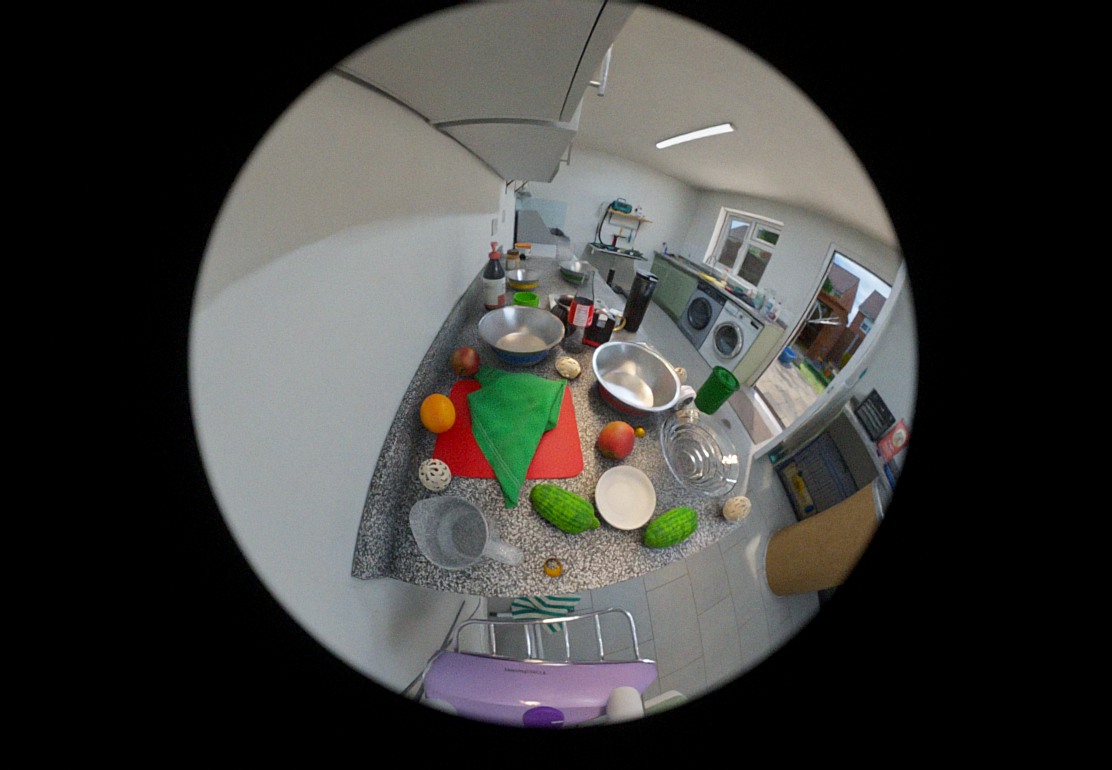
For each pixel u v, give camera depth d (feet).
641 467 1.007
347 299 0.492
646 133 3.951
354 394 0.557
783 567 1.183
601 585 0.542
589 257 10.919
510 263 3.047
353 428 0.532
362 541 0.380
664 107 2.253
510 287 2.627
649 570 0.581
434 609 0.634
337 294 0.439
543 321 1.741
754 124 1.232
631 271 11.603
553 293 2.628
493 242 1.660
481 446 0.980
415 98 0.298
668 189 8.093
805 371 9.275
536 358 1.447
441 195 1.031
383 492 0.578
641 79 1.526
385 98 0.223
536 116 0.616
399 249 0.760
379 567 0.381
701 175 5.656
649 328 8.708
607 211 8.822
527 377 1.332
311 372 0.353
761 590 1.223
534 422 1.051
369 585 0.313
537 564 0.606
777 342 5.088
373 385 0.680
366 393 0.630
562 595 1.931
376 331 0.691
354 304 0.534
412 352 1.033
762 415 5.286
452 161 1.002
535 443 0.984
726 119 1.626
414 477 0.791
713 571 1.967
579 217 9.340
